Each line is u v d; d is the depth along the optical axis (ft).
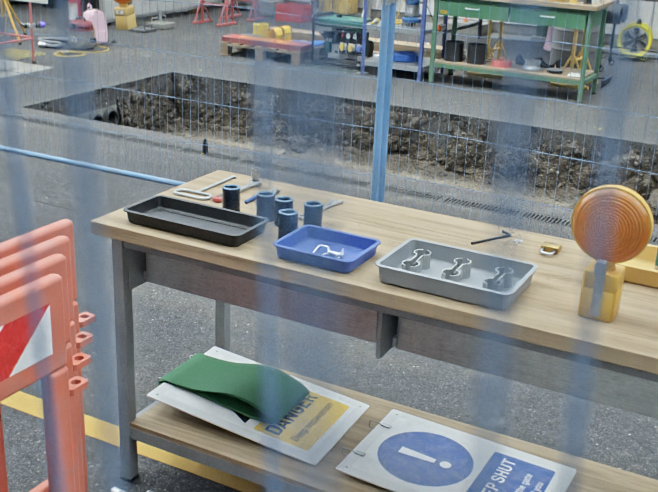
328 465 9.378
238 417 9.906
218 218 9.299
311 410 0.197
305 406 0.197
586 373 0.446
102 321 0.406
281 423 9.914
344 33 33.117
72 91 0.365
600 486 9.230
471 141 27.246
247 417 9.929
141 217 9.071
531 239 9.197
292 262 8.398
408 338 8.323
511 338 7.618
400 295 7.820
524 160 26.612
